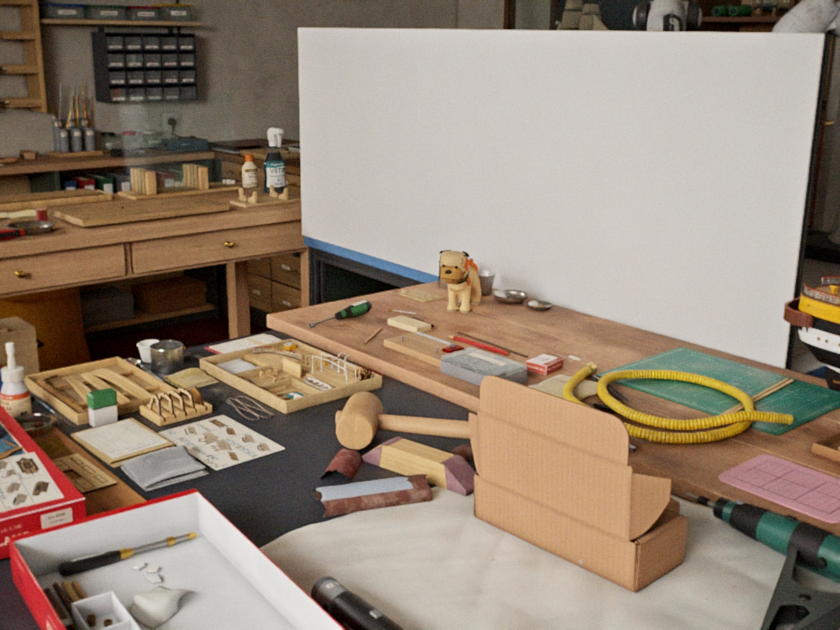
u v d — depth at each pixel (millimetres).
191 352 1974
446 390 1752
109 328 4565
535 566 1198
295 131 5370
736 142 1914
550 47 2249
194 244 3069
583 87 2192
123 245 2917
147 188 3377
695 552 1236
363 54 2805
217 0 4910
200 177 3496
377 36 2742
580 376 1748
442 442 1558
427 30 2573
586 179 2227
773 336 1917
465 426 1539
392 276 2893
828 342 1403
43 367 3992
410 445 1453
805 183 1815
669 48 2000
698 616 1099
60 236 2756
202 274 4944
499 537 1265
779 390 1744
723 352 1958
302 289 3433
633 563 1132
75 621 1047
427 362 1871
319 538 1254
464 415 1670
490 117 2440
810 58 1770
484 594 1137
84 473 1415
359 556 1215
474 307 2253
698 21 3253
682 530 1187
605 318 2248
